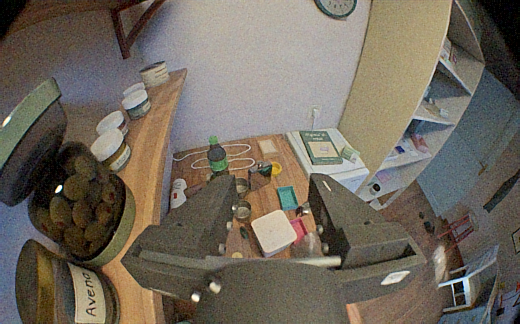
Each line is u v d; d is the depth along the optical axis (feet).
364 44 1.678
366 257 0.193
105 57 0.756
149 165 0.656
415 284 3.393
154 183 0.601
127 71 1.166
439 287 2.995
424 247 4.075
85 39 0.444
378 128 2.130
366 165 2.627
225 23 1.393
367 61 1.807
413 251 0.170
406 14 0.686
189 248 0.209
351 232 0.206
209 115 2.471
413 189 5.623
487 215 1.912
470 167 2.659
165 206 2.011
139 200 0.555
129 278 0.392
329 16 1.382
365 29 1.484
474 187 2.680
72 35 0.304
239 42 1.647
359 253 0.189
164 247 0.221
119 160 0.608
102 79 0.796
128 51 1.014
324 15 1.375
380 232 0.195
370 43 1.558
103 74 0.793
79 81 0.545
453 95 1.561
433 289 3.050
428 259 3.771
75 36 0.335
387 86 1.661
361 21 1.376
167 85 1.226
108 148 0.530
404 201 5.292
